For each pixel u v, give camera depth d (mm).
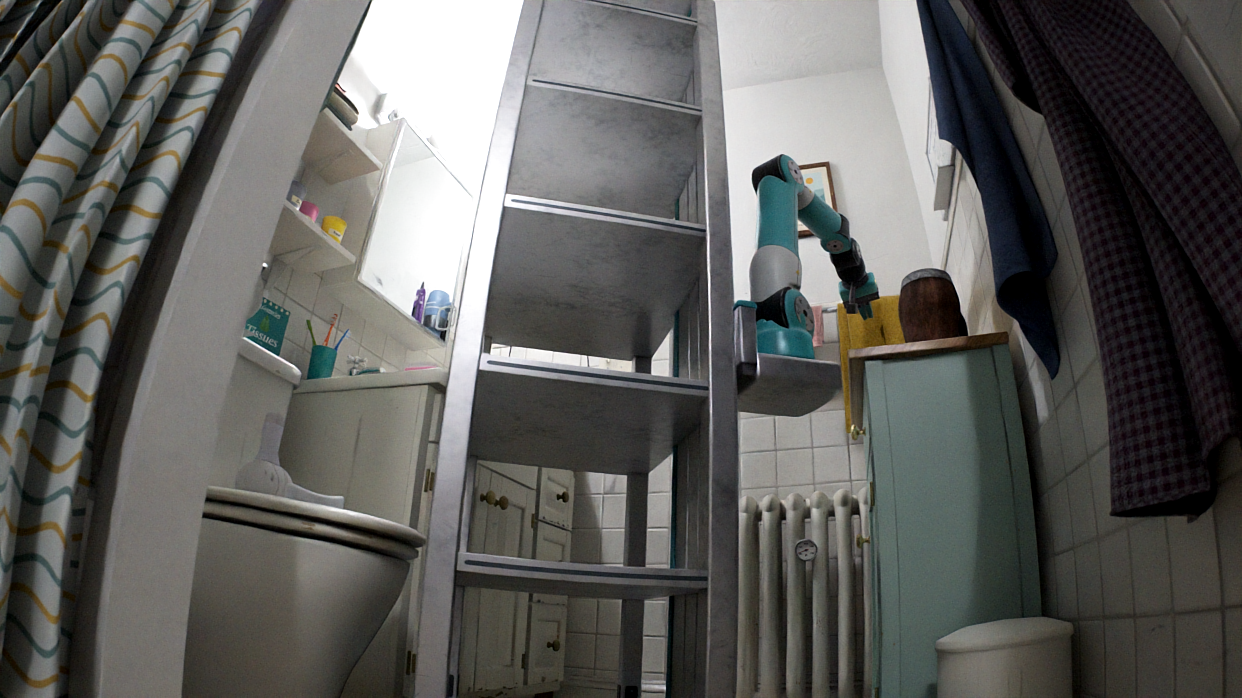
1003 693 635
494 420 1046
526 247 1061
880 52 2266
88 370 369
